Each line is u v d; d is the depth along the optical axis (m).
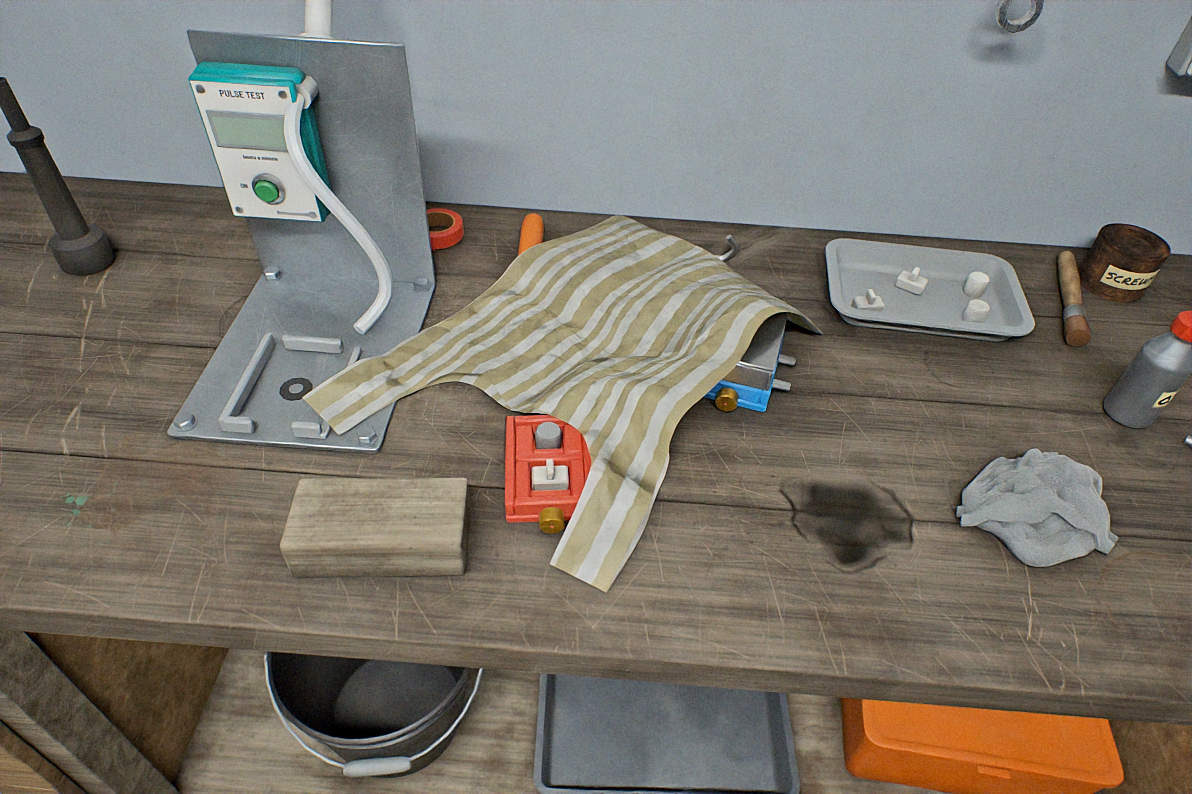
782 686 0.623
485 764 1.250
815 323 0.897
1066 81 0.885
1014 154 0.949
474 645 0.610
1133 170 0.953
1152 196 0.976
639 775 1.246
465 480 0.664
